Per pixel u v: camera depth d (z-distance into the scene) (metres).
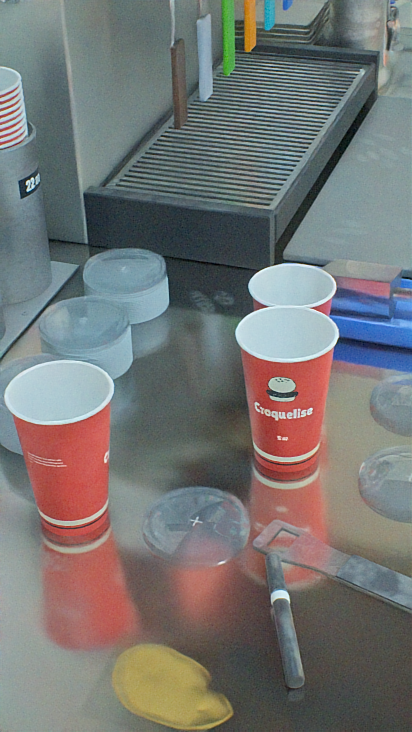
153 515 1.070
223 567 1.012
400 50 1.997
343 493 1.085
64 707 0.897
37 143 1.430
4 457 1.145
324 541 1.034
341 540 1.035
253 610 0.971
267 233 1.390
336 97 1.696
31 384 1.033
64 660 0.934
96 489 1.030
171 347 1.292
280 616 0.946
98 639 0.951
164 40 1.617
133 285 1.329
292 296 1.226
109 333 1.238
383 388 1.217
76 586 1.000
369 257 1.410
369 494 1.083
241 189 1.468
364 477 1.103
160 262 1.368
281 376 1.039
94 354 1.218
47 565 1.022
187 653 0.936
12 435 1.140
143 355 1.281
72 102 1.385
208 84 1.475
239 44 1.856
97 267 1.365
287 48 1.833
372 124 1.727
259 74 1.779
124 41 1.493
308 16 1.989
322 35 2.082
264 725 0.877
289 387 1.047
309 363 1.034
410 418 1.174
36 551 1.036
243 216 1.388
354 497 1.080
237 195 1.458
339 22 1.825
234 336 1.306
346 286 1.284
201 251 1.435
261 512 1.068
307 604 0.974
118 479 1.112
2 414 1.132
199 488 1.098
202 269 1.429
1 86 1.315
